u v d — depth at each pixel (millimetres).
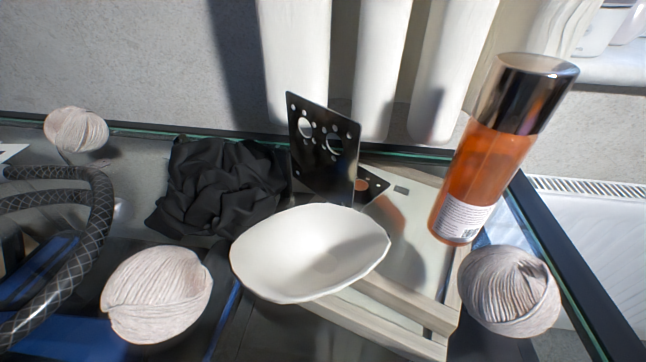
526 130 175
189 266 188
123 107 560
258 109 520
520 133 177
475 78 334
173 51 467
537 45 246
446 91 262
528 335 180
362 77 268
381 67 254
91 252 224
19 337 187
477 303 191
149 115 564
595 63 369
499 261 189
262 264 236
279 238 258
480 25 225
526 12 245
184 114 551
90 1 431
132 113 567
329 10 265
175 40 454
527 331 176
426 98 276
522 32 251
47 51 498
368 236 230
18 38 489
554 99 161
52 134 339
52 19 458
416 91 291
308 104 249
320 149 270
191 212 251
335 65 363
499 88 171
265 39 272
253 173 318
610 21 353
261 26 265
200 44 453
